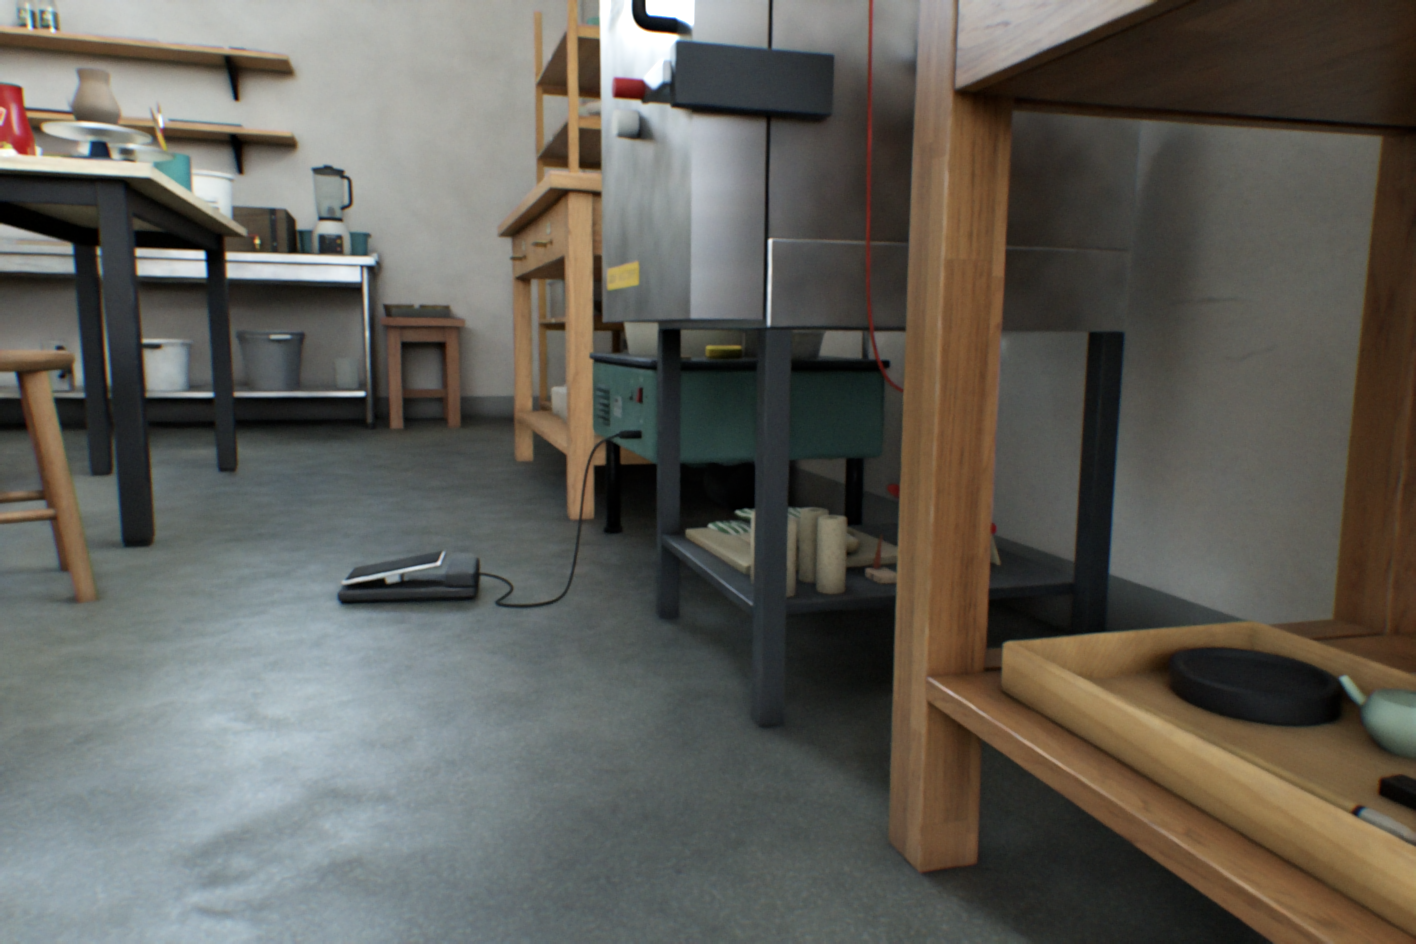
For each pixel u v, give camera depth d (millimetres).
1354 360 1063
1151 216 1334
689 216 1050
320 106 4831
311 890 807
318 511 2473
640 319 1274
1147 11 571
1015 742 697
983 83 730
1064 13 629
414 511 2484
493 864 845
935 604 809
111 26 4551
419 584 1682
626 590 1740
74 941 743
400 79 4917
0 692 1241
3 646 1418
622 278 1367
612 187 1412
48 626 1512
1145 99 776
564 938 744
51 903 791
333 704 1202
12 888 813
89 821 920
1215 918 783
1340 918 486
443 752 1067
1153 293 1334
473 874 830
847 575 1297
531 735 1113
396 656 1379
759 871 837
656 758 1055
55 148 4549
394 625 1523
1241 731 695
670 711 1186
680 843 881
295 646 1420
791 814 936
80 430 4344
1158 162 1321
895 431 2031
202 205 2442
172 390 4412
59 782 998
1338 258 1078
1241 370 1201
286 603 1642
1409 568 950
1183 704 743
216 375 3091
